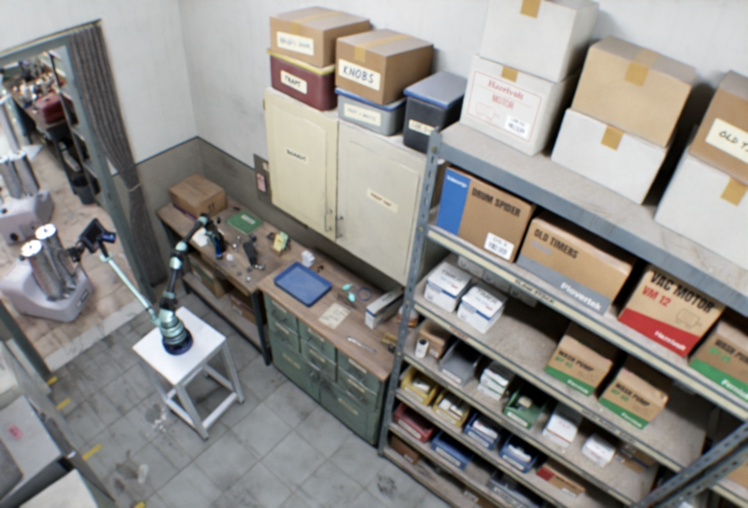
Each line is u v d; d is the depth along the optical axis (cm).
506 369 175.5
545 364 151.7
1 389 188.3
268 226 298.4
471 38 147.6
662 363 112.5
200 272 330.5
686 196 97.0
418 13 154.8
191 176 307.9
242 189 304.0
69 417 268.3
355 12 171.6
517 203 121.6
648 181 105.9
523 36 107.7
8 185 381.4
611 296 116.2
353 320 239.0
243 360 319.8
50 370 290.8
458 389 181.4
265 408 293.7
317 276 256.3
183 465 257.5
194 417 249.5
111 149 251.0
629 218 105.7
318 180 193.9
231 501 245.5
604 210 107.2
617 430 135.5
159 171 296.8
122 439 263.7
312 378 275.6
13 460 163.4
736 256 95.1
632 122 103.3
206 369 295.3
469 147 123.6
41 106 374.3
